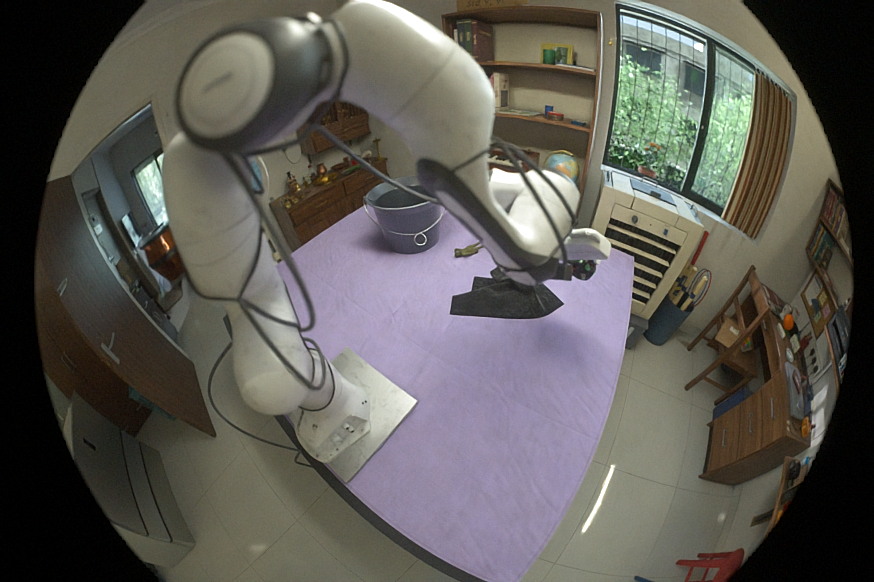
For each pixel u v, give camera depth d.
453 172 0.217
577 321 0.709
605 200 0.977
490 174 0.394
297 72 0.097
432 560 0.298
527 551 0.292
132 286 1.190
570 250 0.475
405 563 0.659
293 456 1.046
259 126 0.106
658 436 0.933
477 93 0.181
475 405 0.562
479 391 0.587
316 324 0.765
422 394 0.591
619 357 0.600
